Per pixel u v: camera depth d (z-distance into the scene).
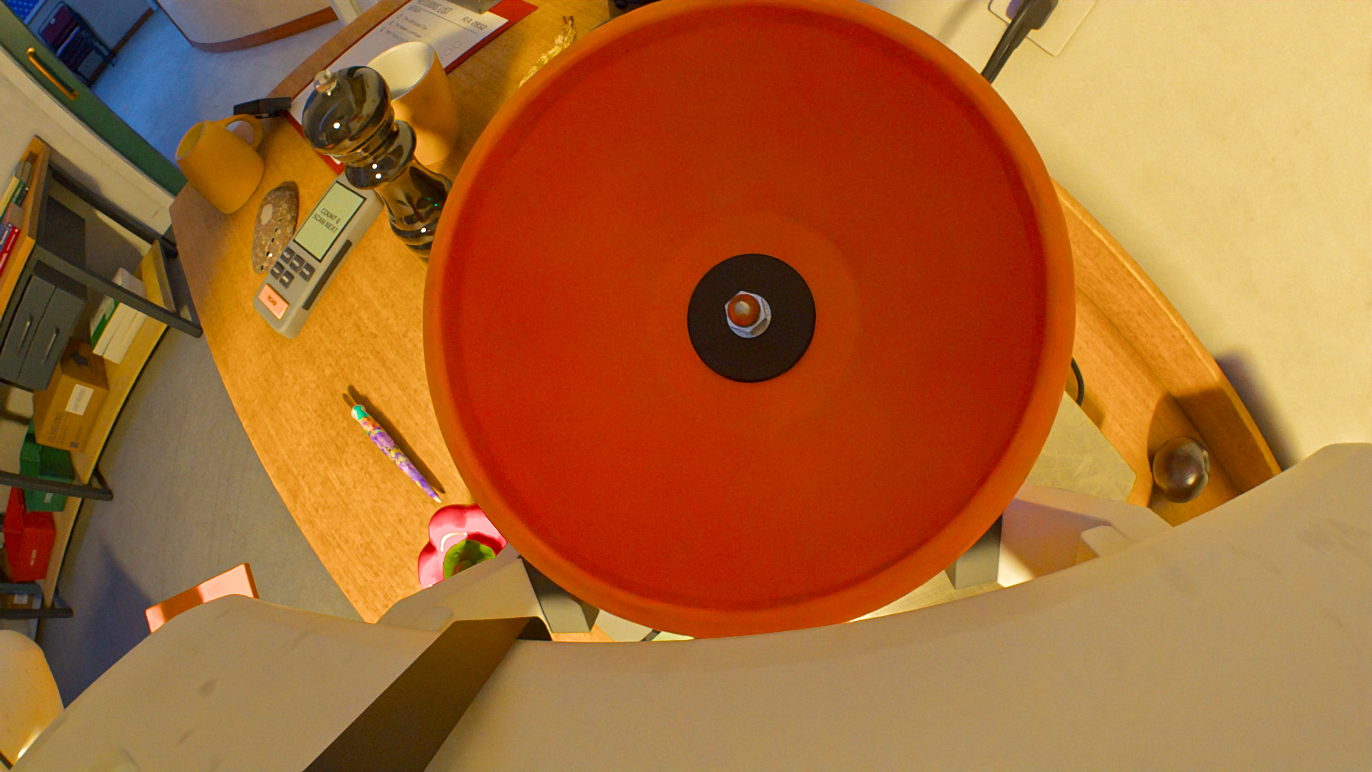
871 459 0.092
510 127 0.084
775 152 0.105
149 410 1.196
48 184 0.572
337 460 0.350
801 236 0.112
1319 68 0.105
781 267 0.111
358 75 0.215
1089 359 0.394
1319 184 0.152
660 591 0.075
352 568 0.326
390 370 0.373
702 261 0.118
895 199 0.095
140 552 1.037
